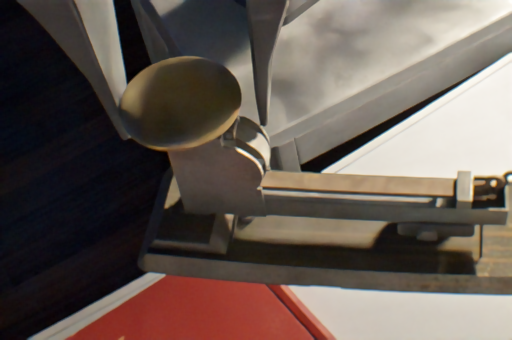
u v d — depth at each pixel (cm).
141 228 147.1
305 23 73.2
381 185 35.6
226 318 46.8
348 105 66.8
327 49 70.4
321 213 36.2
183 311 47.5
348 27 72.0
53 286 139.7
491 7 71.2
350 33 71.4
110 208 151.4
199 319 47.0
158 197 40.5
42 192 156.3
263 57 32.2
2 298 138.8
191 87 33.5
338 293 49.2
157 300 48.3
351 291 49.2
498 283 34.5
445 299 47.7
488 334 45.5
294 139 66.4
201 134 32.2
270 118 65.6
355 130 69.3
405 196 35.2
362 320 47.6
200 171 35.4
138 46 183.7
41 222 150.8
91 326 47.4
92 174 158.1
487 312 46.6
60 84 178.2
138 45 184.0
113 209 151.1
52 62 183.9
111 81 33.5
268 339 45.4
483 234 36.1
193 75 34.1
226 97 33.4
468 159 55.3
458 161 55.3
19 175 160.2
